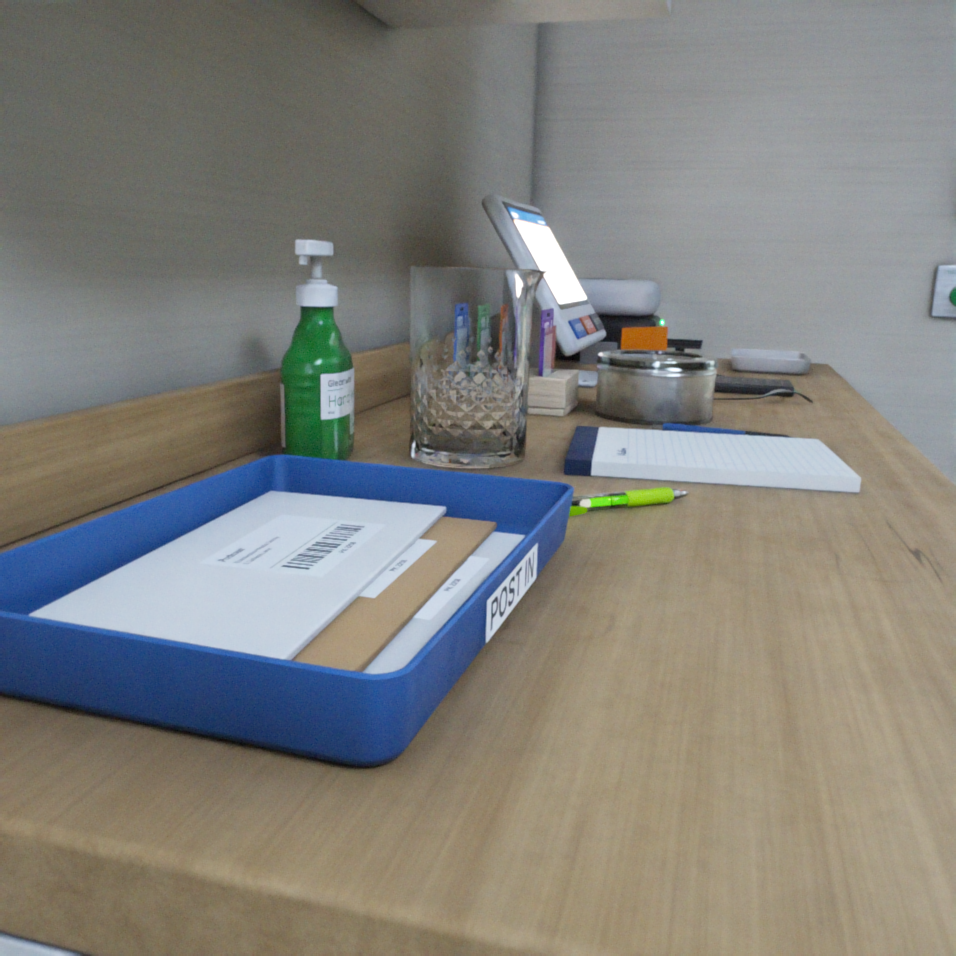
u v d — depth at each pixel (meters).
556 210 1.726
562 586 0.436
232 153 0.703
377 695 0.260
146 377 0.623
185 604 0.357
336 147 0.881
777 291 1.652
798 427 0.910
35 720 0.297
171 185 0.631
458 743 0.290
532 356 1.227
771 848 0.242
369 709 0.261
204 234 0.676
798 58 1.561
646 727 0.304
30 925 0.249
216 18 0.666
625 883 0.226
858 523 0.563
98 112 0.554
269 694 0.270
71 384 0.552
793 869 0.234
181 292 0.654
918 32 1.506
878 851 0.242
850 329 1.633
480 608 0.332
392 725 0.266
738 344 1.691
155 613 0.348
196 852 0.233
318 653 0.326
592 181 1.697
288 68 0.776
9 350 0.502
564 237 1.733
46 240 0.521
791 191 1.610
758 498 0.618
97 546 0.401
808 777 0.277
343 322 0.934
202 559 0.411
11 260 0.497
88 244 0.555
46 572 0.373
